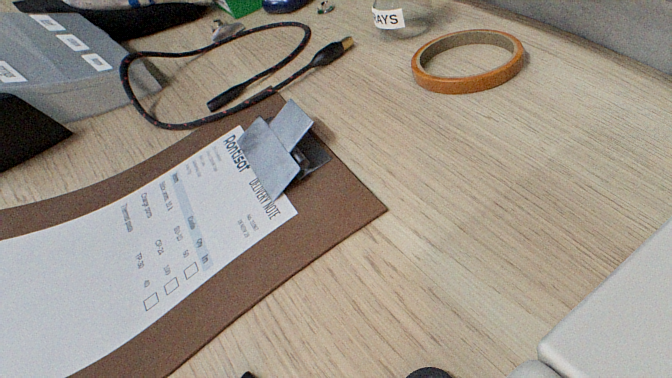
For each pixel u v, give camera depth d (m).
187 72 0.371
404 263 0.237
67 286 0.214
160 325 0.204
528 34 0.384
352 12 0.426
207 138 0.298
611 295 0.085
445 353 0.210
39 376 0.183
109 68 0.321
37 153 0.288
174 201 0.257
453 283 0.232
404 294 0.227
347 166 0.279
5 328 0.198
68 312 0.204
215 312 0.211
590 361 0.078
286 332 0.211
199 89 0.349
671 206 0.268
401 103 0.319
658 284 0.087
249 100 0.317
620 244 0.250
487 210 0.260
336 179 0.268
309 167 0.273
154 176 0.273
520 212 0.260
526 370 0.076
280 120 0.283
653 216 0.263
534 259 0.242
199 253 0.232
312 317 0.217
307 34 0.390
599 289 0.086
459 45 0.369
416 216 0.256
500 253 0.243
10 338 0.194
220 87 0.348
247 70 0.364
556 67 0.351
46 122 0.293
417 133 0.299
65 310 0.205
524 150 0.291
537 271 0.238
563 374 0.078
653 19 0.328
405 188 0.269
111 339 0.196
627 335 0.081
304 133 0.269
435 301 0.225
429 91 0.328
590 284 0.235
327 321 0.216
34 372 0.184
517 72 0.342
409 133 0.299
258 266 0.229
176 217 0.249
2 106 0.278
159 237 0.239
